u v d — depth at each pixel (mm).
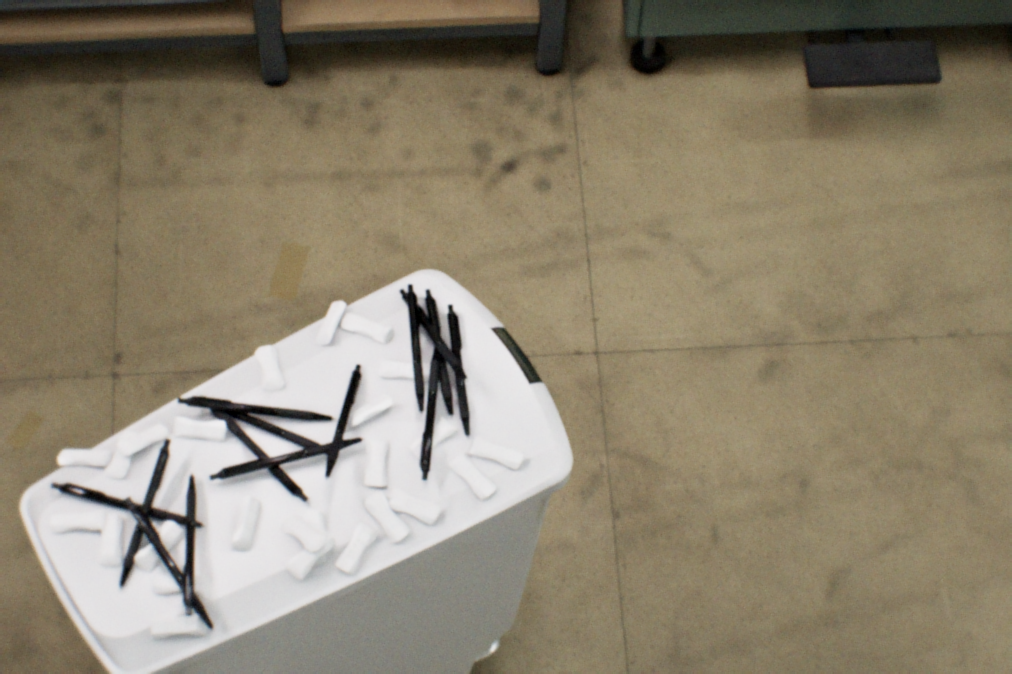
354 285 2732
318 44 2907
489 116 2858
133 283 2726
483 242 2766
